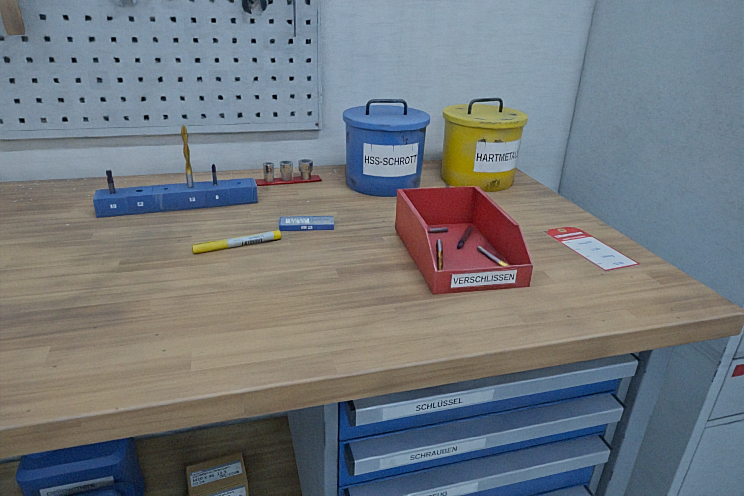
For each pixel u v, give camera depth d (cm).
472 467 83.0
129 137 114.0
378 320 70.3
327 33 115.9
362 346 65.2
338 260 84.9
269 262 83.5
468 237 93.5
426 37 122.1
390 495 77.9
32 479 100.8
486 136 109.8
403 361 62.9
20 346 62.8
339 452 75.4
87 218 95.8
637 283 81.8
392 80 124.2
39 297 72.3
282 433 141.3
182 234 91.3
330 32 116.0
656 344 73.0
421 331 68.5
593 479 95.4
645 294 78.9
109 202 95.6
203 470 122.3
